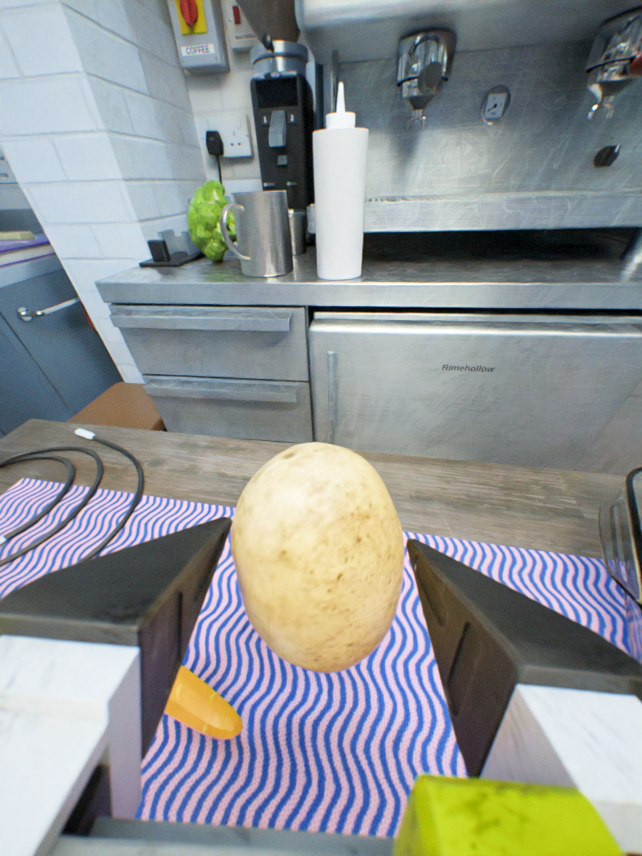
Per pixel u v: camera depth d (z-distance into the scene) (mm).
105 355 997
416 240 836
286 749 190
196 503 341
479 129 589
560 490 340
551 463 646
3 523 328
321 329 524
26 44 534
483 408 580
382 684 214
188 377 695
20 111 594
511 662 55
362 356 544
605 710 51
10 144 630
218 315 563
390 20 421
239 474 374
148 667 55
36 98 578
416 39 451
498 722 57
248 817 171
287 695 211
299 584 82
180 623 70
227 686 216
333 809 172
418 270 566
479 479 356
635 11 415
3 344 740
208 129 856
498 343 496
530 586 261
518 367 518
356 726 198
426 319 549
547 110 562
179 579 65
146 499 347
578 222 502
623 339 467
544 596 255
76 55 534
